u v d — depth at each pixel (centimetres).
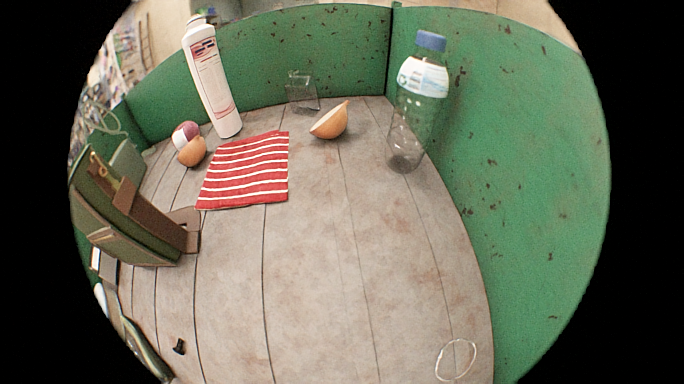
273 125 35.9
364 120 36.5
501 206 12.9
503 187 12.6
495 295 10.9
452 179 22.5
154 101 27.1
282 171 26.9
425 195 23.4
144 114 27.9
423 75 13.5
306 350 11.1
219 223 21.0
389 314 13.9
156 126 33.8
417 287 15.6
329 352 11.0
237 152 30.4
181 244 15.7
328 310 14.5
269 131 34.5
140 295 8.5
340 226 20.9
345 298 15.2
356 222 21.6
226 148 31.1
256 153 29.7
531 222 8.3
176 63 22.8
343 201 23.3
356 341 11.8
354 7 24.5
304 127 35.2
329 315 14.1
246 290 15.1
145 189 24.7
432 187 24.7
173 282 13.3
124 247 7.2
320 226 21.3
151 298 9.4
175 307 10.7
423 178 25.9
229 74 32.1
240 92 37.1
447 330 11.1
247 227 20.9
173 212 20.8
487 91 12.4
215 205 21.9
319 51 33.0
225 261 17.4
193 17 11.9
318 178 26.3
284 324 13.1
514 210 10.8
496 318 9.0
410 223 21.1
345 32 29.7
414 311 13.7
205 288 14.3
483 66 11.5
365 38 31.3
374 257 18.5
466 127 17.8
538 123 6.8
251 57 30.5
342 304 15.0
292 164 28.3
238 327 11.8
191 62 17.9
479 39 10.0
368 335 12.2
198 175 27.3
